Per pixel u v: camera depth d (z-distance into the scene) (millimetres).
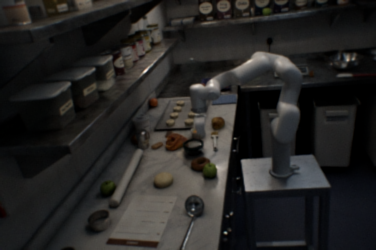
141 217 1384
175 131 2098
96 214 1400
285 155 1666
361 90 3050
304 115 3449
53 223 1353
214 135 1951
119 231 1326
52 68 1424
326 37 3083
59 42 1482
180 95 2710
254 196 1659
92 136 1725
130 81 1543
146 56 1990
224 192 1467
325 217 1693
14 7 958
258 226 2497
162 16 3080
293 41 3145
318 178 1673
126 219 1386
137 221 1365
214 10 3145
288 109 1493
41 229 1297
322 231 1724
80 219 1428
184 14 3209
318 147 2839
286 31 3117
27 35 864
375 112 2722
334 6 2773
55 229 1365
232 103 2403
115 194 1481
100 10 1233
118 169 1760
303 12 2747
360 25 2994
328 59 2944
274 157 1693
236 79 1526
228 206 1884
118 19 1614
